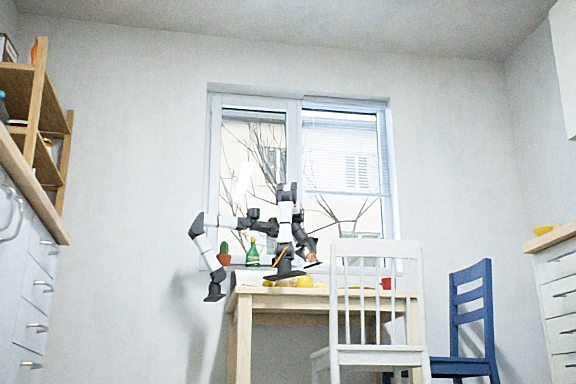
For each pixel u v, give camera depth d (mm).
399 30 3932
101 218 3444
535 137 3875
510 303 3723
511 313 3703
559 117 3648
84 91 3675
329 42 4043
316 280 3549
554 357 2604
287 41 4027
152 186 3557
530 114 3946
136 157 3598
